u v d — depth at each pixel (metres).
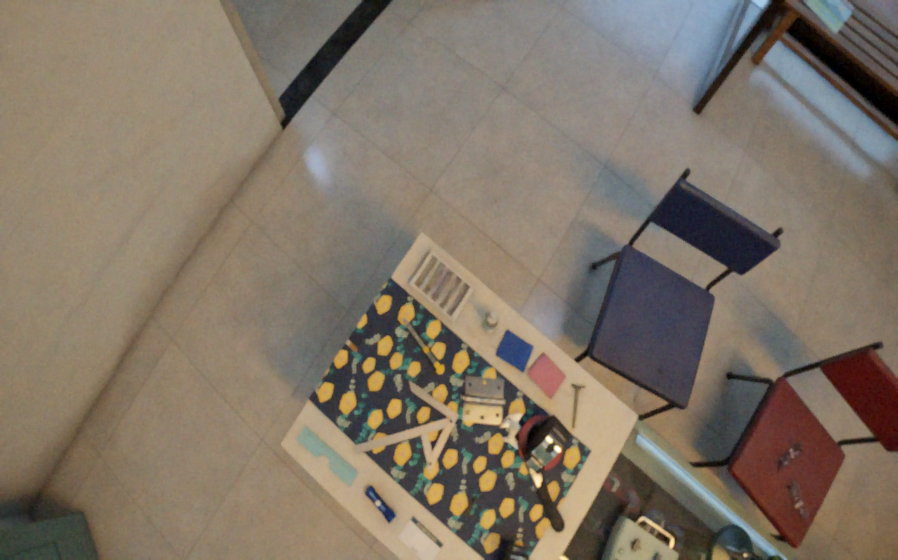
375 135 2.252
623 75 2.337
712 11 2.461
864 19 1.963
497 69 2.338
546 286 2.080
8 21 0.926
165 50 1.401
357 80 2.326
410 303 1.143
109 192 1.492
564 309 2.057
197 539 1.829
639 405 1.958
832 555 1.778
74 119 1.223
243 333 2.036
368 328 1.130
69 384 1.737
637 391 1.972
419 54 2.360
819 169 2.227
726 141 2.255
